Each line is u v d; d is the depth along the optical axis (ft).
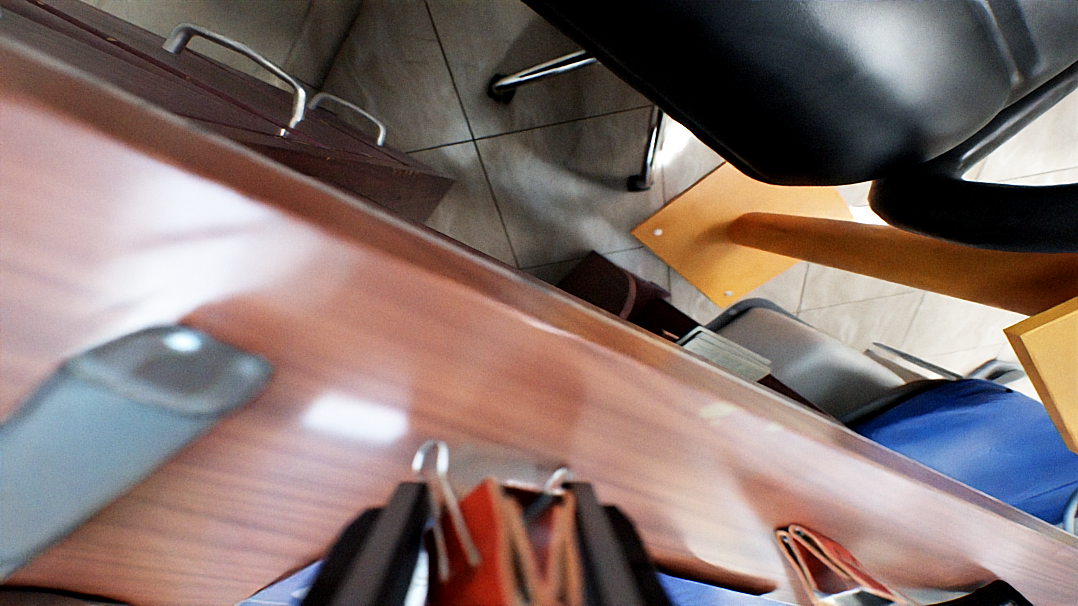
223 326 0.180
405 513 0.197
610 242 2.677
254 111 0.688
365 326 0.187
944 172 0.978
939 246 1.386
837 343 2.370
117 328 0.176
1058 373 0.873
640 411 0.247
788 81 0.740
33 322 0.170
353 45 1.889
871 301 3.233
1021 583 0.597
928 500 0.373
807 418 0.356
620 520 0.212
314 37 1.674
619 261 2.779
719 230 2.650
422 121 2.118
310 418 0.224
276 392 0.209
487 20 1.875
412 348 0.198
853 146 0.831
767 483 0.322
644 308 2.680
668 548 0.389
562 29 0.880
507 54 1.965
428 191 1.721
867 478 0.333
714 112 0.886
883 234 1.608
